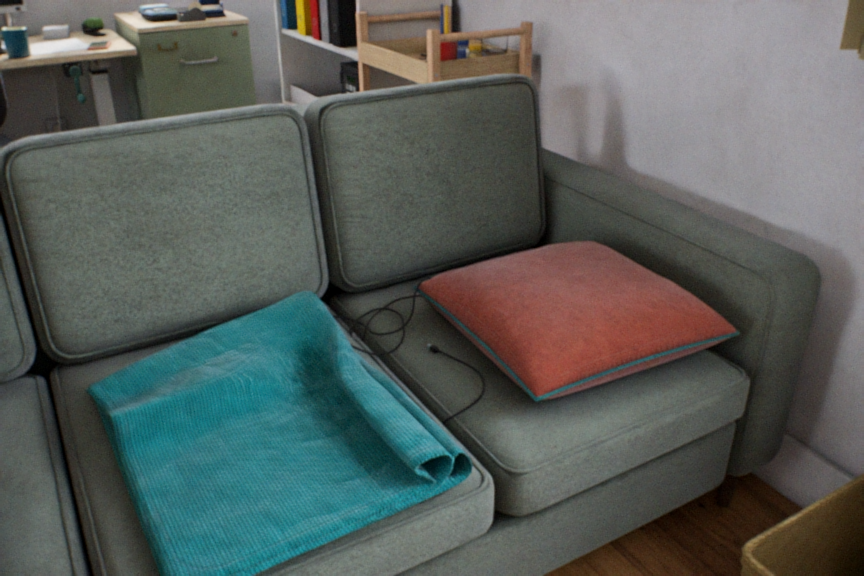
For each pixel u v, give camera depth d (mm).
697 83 1623
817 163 1419
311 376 1256
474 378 1293
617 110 1856
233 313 1435
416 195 1551
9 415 1217
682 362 1342
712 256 1396
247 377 1179
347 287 1563
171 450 1089
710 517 1594
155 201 1306
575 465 1150
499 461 1137
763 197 1544
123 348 1362
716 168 1632
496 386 1272
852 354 1445
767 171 1521
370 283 1580
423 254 1600
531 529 1208
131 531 977
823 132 1393
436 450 1011
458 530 1069
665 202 1586
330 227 1510
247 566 896
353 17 2395
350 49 2387
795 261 1332
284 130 1408
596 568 1474
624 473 1290
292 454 1086
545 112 2104
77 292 1278
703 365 1339
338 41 2410
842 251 1415
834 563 1308
